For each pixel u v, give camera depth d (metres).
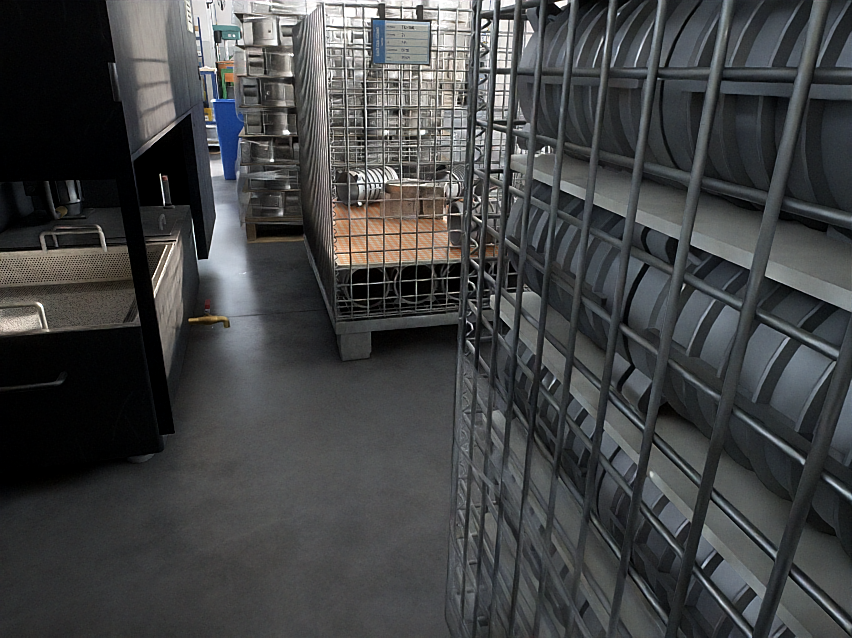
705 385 0.307
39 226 1.939
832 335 0.293
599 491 0.489
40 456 1.268
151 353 1.203
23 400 1.216
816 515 0.313
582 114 0.486
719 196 0.409
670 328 0.323
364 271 2.167
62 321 1.466
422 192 2.355
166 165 2.953
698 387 0.310
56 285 1.719
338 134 3.075
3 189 1.986
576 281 0.419
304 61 2.105
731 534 0.334
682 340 0.379
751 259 0.294
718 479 0.378
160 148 2.919
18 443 1.246
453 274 2.168
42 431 1.249
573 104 0.484
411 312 1.885
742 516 0.289
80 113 1.019
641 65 0.396
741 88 0.307
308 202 2.439
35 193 2.007
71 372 1.220
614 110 0.433
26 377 1.201
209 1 14.324
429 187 2.328
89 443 1.285
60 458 1.281
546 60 0.539
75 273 1.729
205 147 2.805
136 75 1.187
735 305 0.281
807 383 0.294
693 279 0.309
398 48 1.580
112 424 1.283
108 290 1.690
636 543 0.435
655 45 0.317
